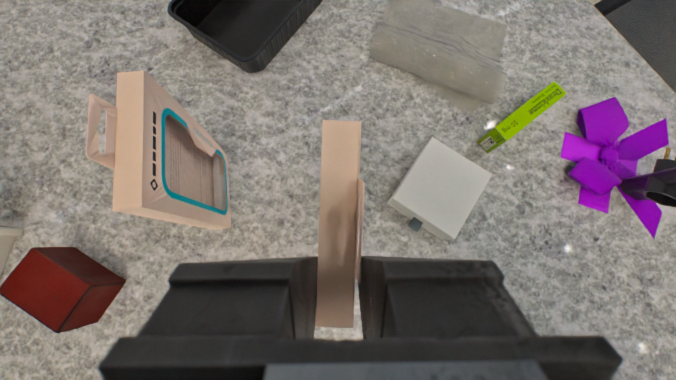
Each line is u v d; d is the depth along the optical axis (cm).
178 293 6.0
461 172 33.5
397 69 40.5
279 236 35.2
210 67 39.9
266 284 6.1
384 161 37.5
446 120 39.0
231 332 5.2
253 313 5.5
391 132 38.4
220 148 34.7
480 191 33.1
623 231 36.2
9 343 32.0
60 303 28.3
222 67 39.9
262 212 35.7
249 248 34.8
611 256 35.5
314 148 37.7
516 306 5.7
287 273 6.2
